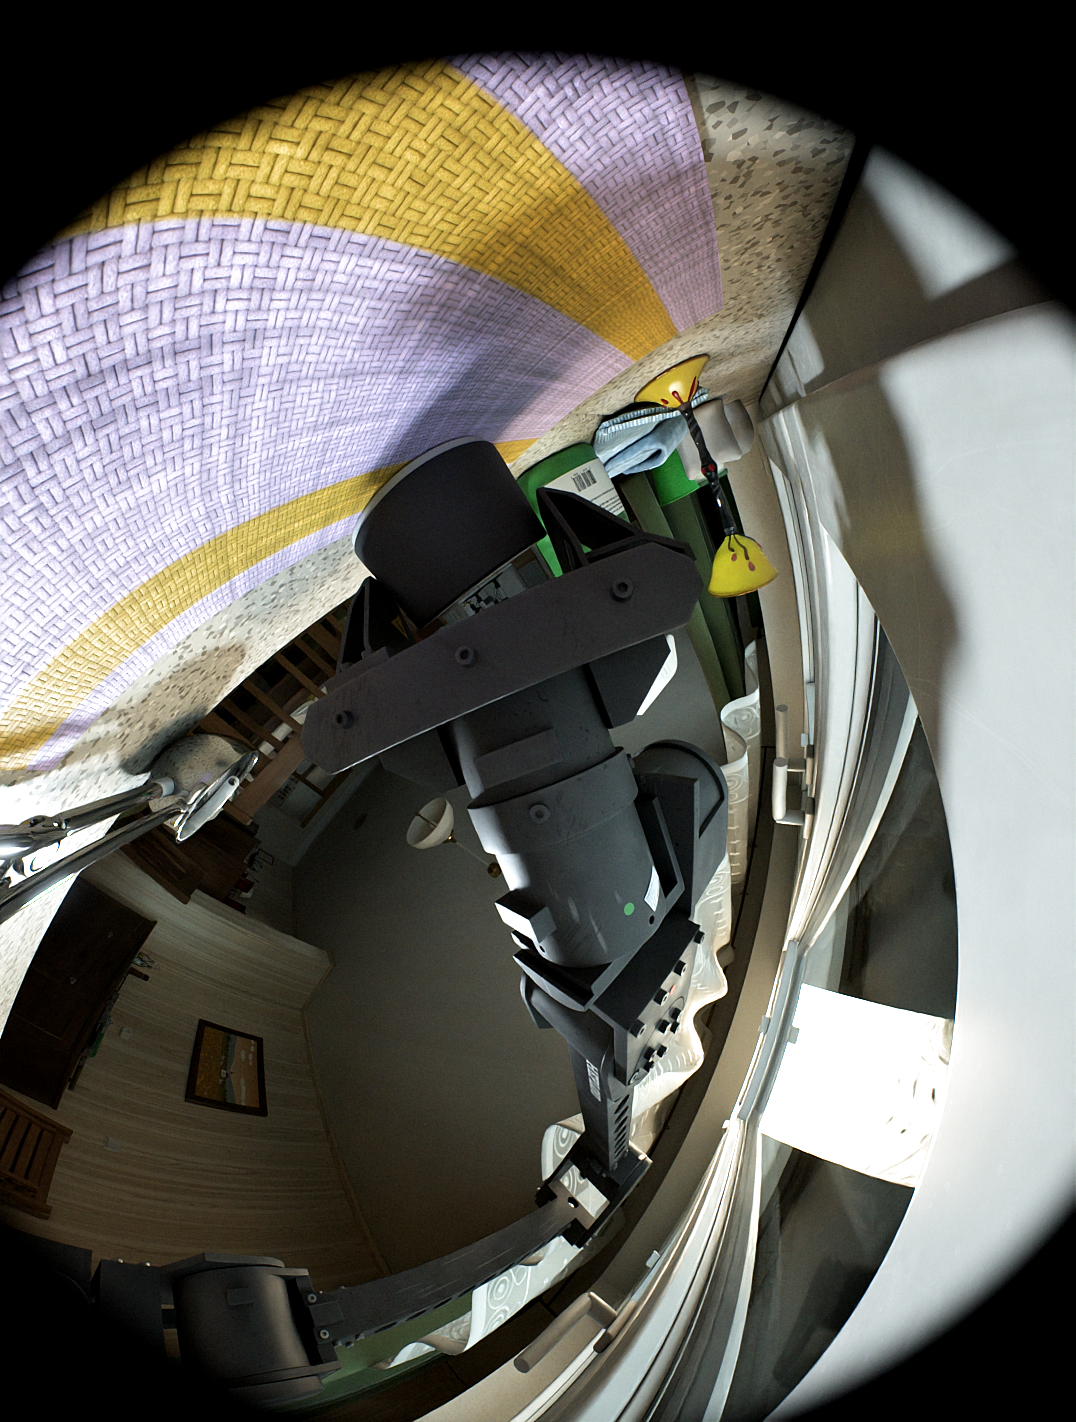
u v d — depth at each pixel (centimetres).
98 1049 57.0
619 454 24.4
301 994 238.0
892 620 5.1
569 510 9.3
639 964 10.2
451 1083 129.5
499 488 8.4
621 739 256.6
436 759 10.2
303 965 243.3
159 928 159.0
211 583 5.0
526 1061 122.6
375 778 672.4
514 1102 109.6
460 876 253.9
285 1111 122.6
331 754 7.2
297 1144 104.7
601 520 8.9
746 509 56.9
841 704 19.1
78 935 80.9
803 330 5.9
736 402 27.0
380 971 223.6
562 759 7.4
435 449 7.1
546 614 6.1
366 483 6.6
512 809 8.1
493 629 6.3
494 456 8.2
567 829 7.9
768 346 9.4
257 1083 127.2
